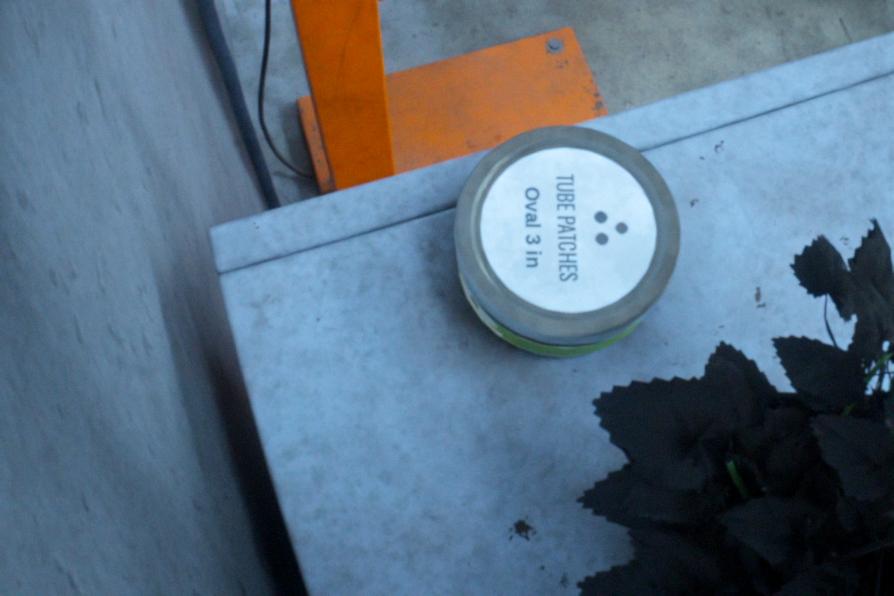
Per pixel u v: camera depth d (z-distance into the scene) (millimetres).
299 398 368
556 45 1600
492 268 368
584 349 382
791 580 265
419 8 1641
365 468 359
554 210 384
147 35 590
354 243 405
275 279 391
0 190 229
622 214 387
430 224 415
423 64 1589
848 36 1750
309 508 347
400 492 356
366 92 1040
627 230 384
